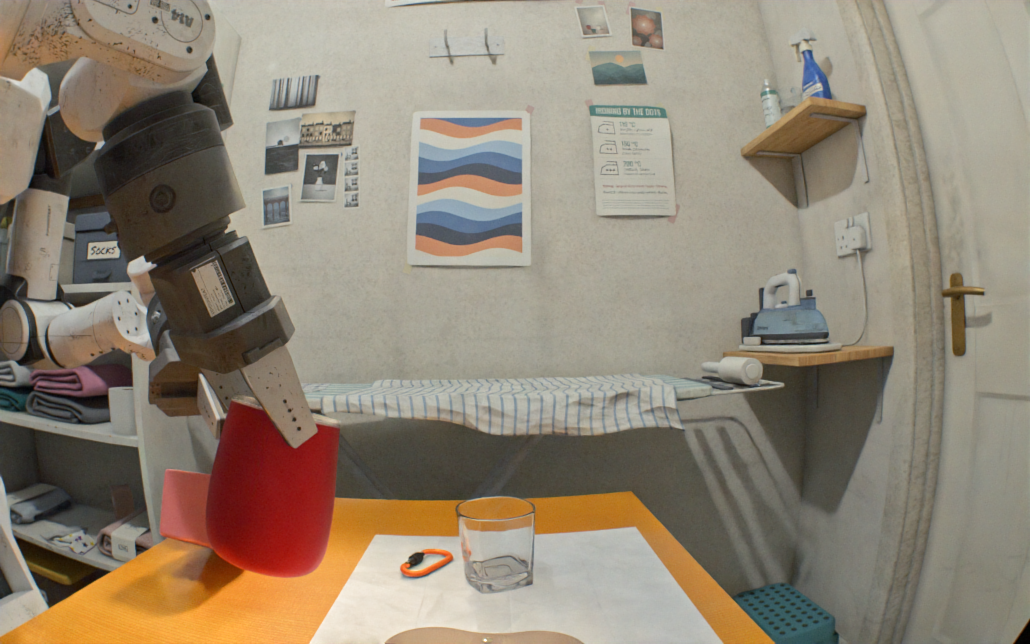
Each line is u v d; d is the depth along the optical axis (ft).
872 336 3.482
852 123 3.574
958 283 2.738
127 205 0.839
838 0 3.347
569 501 2.714
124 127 0.831
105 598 1.202
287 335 0.987
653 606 1.475
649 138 4.599
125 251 0.884
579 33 4.690
